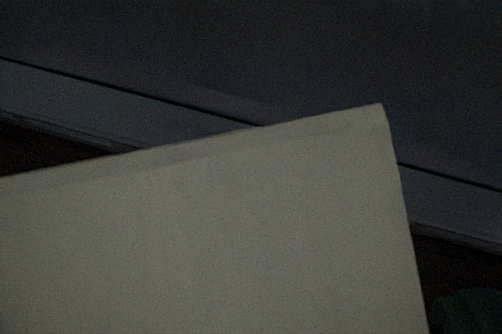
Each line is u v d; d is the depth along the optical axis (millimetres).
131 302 117
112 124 1090
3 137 392
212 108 1076
